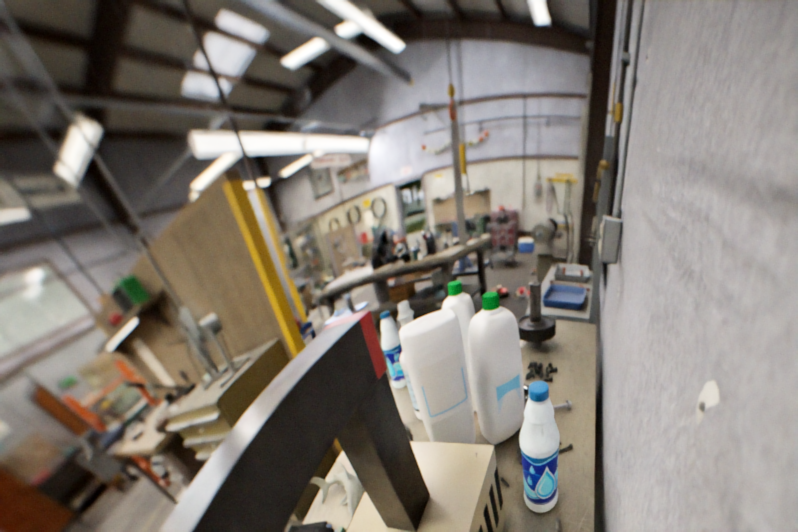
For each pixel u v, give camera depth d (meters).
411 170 4.271
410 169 4.236
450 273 2.442
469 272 3.337
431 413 0.407
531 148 4.286
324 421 0.137
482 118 3.619
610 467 0.563
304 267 4.616
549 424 0.392
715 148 0.113
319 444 0.136
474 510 0.315
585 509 0.520
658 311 0.285
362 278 2.185
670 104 0.152
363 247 5.126
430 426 0.423
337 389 0.144
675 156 0.171
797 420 0.082
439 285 2.687
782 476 0.094
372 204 4.595
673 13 0.104
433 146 3.935
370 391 0.183
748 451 0.124
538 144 4.196
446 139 3.867
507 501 0.516
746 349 0.124
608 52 1.285
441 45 2.222
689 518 0.202
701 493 0.184
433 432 0.434
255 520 0.089
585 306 1.161
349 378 0.154
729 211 0.107
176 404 0.677
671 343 0.263
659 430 0.309
